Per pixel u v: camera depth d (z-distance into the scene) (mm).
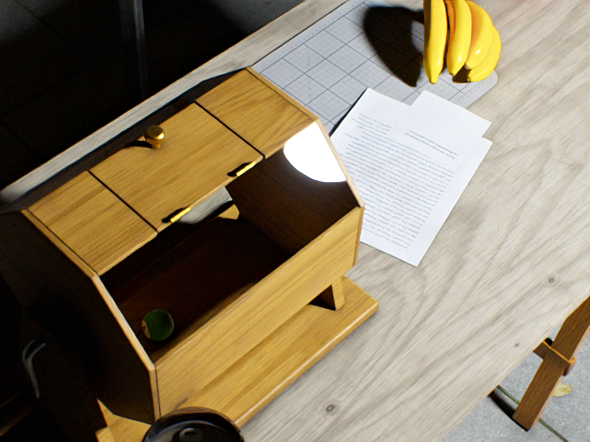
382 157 1670
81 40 2911
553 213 1624
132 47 2152
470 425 2254
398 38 1841
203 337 1130
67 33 2925
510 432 2248
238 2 3038
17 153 2652
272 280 1172
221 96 1220
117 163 1151
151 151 1164
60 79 2816
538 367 2350
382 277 1535
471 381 1437
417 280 1535
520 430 2253
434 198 1627
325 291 1462
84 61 2861
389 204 1615
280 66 1784
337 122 1712
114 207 1114
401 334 1477
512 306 1515
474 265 1556
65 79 2820
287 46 1815
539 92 1783
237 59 1795
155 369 1094
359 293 1491
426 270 1546
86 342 1186
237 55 1801
